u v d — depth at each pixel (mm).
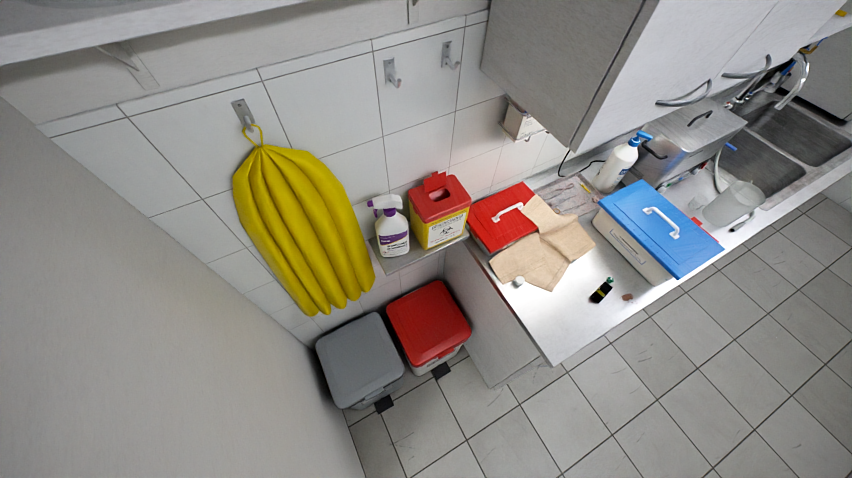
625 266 1138
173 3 259
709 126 1137
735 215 1265
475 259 1168
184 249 721
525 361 1131
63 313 362
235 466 554
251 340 874
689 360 1823
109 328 417
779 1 525
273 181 646
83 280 410
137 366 435
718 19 476
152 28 263
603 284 1068
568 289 1088
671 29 438
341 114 659
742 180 1617
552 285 1084
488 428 1634
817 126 1589
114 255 487
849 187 2361
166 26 266
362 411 1668
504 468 1546
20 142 407
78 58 417
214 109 535
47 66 409
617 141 1433
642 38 421
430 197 956
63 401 321
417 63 655
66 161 474
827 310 1992
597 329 1016
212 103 527
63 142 470
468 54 699
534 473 1537
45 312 342
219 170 622
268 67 526
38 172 414
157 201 609
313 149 691
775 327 1930
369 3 534
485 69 720
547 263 1136
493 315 1233
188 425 483
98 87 448
